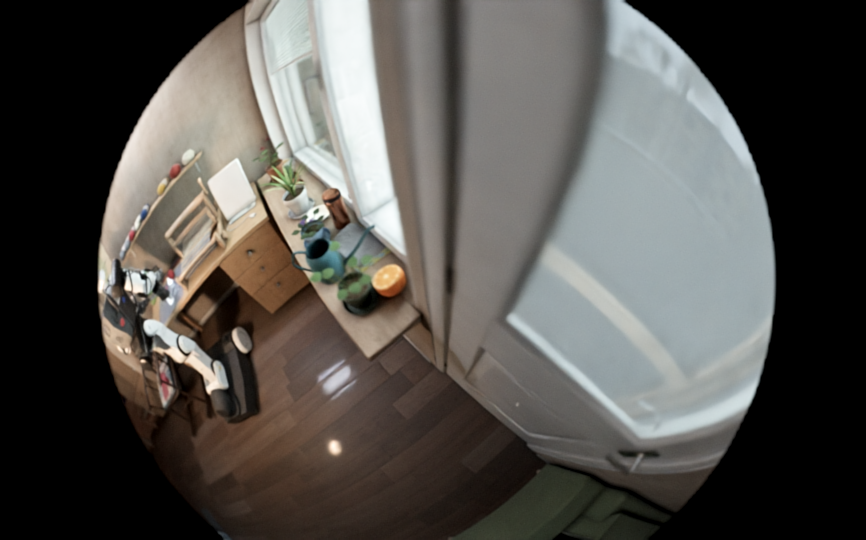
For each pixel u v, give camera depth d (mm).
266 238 1140
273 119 1022
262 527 489
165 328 617
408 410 1241
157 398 668
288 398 1236
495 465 1038
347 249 858
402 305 753
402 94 202
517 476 980
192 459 635
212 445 864
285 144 1234
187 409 929
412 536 744
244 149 1071
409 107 217
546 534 379
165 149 446
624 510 260
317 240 742
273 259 1265
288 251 1327
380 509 867
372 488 955
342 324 721
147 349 369
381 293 717
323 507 818
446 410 1239
